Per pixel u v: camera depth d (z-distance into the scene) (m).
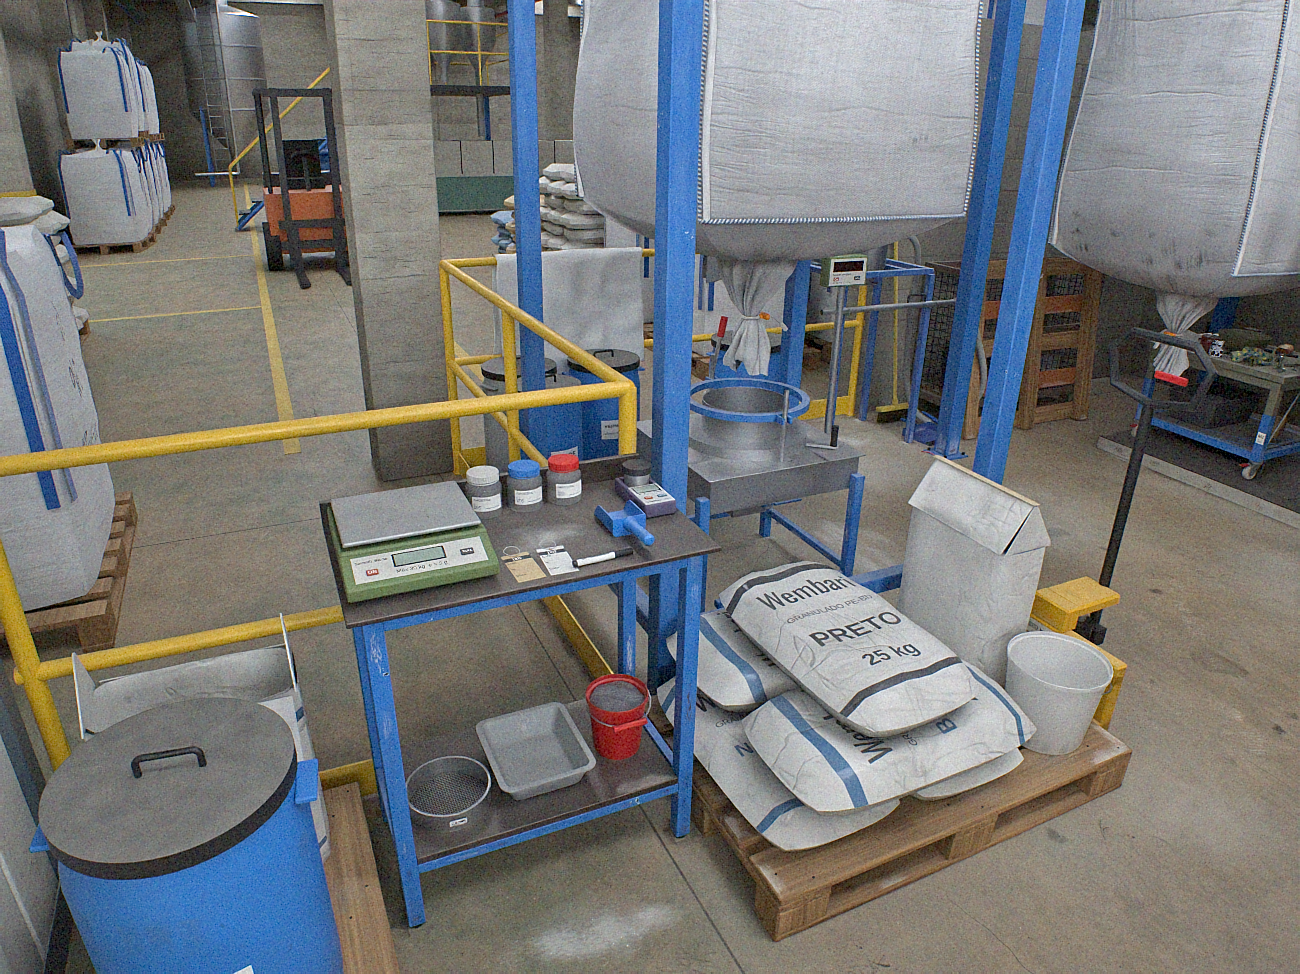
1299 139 3.245
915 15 2.396
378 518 1.761
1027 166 2.567
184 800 1.282
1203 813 2.290
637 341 4.648
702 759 2.181
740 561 3.644
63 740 1.901
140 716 1.463
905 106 2.386
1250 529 3.993
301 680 2.817
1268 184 3.277
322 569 3.521
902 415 5.366
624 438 2.238
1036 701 2.261
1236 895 2.028
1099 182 3.853
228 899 1.258
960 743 1.974
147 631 3.062
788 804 1.960
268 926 1.329
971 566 2.451
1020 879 2.091
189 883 1.222
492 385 4.082
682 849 2.184
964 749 1.973
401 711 2.682
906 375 5.166
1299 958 1.854
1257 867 2.107
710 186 2.287
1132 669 2.930
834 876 1.932
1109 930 1.945
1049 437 5.170
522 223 3.192
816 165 2.330
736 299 3.012
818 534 3.894
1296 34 3.086
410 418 1.971
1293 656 2.998
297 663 2.906
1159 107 3.511
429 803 2.024
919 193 2.544
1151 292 6.301
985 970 1.855
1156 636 3.125
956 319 4.565
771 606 2.249
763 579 2.372
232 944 1.286
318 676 2.840
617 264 4.433
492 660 2.949
